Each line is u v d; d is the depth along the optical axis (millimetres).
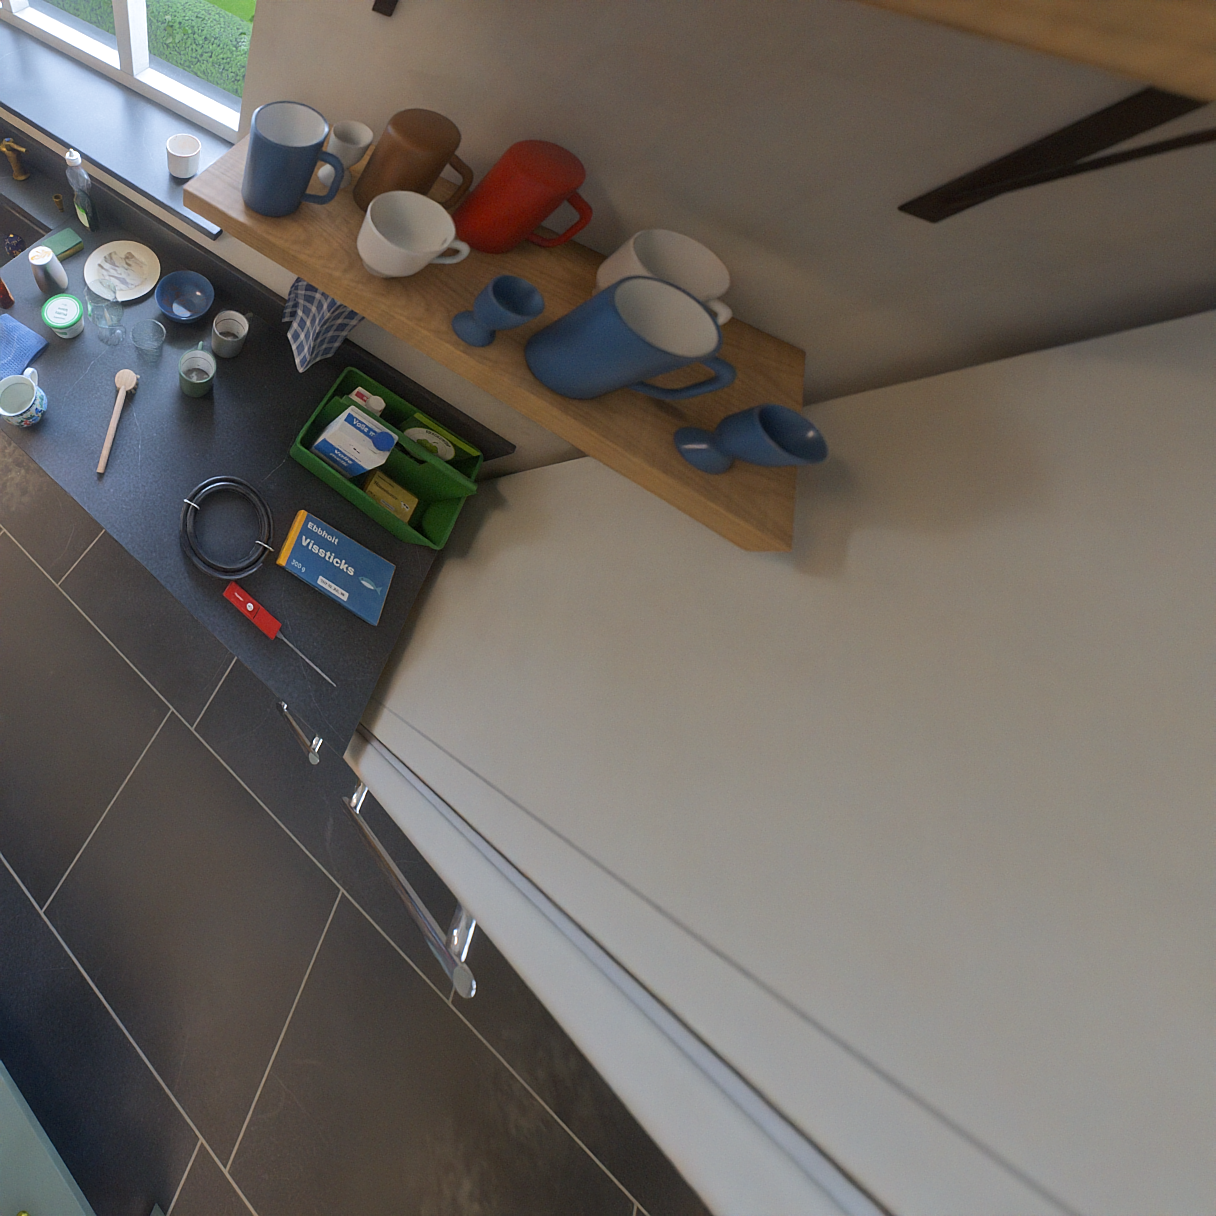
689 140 359
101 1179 939
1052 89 250
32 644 1407
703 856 283
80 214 1056
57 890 1144
